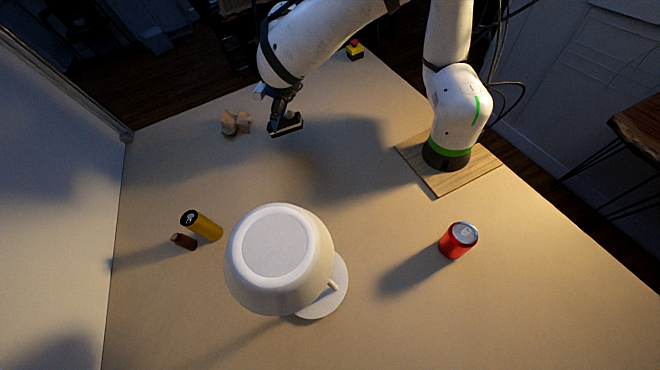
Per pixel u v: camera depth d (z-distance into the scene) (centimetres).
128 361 58.6
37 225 59.7
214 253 71.4
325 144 89.5
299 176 82.9
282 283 30.2
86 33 320.8
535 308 53.0
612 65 109.4
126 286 69.5
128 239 78.5
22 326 48.8
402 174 77.4
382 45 276.6
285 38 41.2
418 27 287.6
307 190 79.1
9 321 47.4
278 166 86.7
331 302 58.1
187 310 63.4
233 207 79.6
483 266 59.2
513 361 48.7
